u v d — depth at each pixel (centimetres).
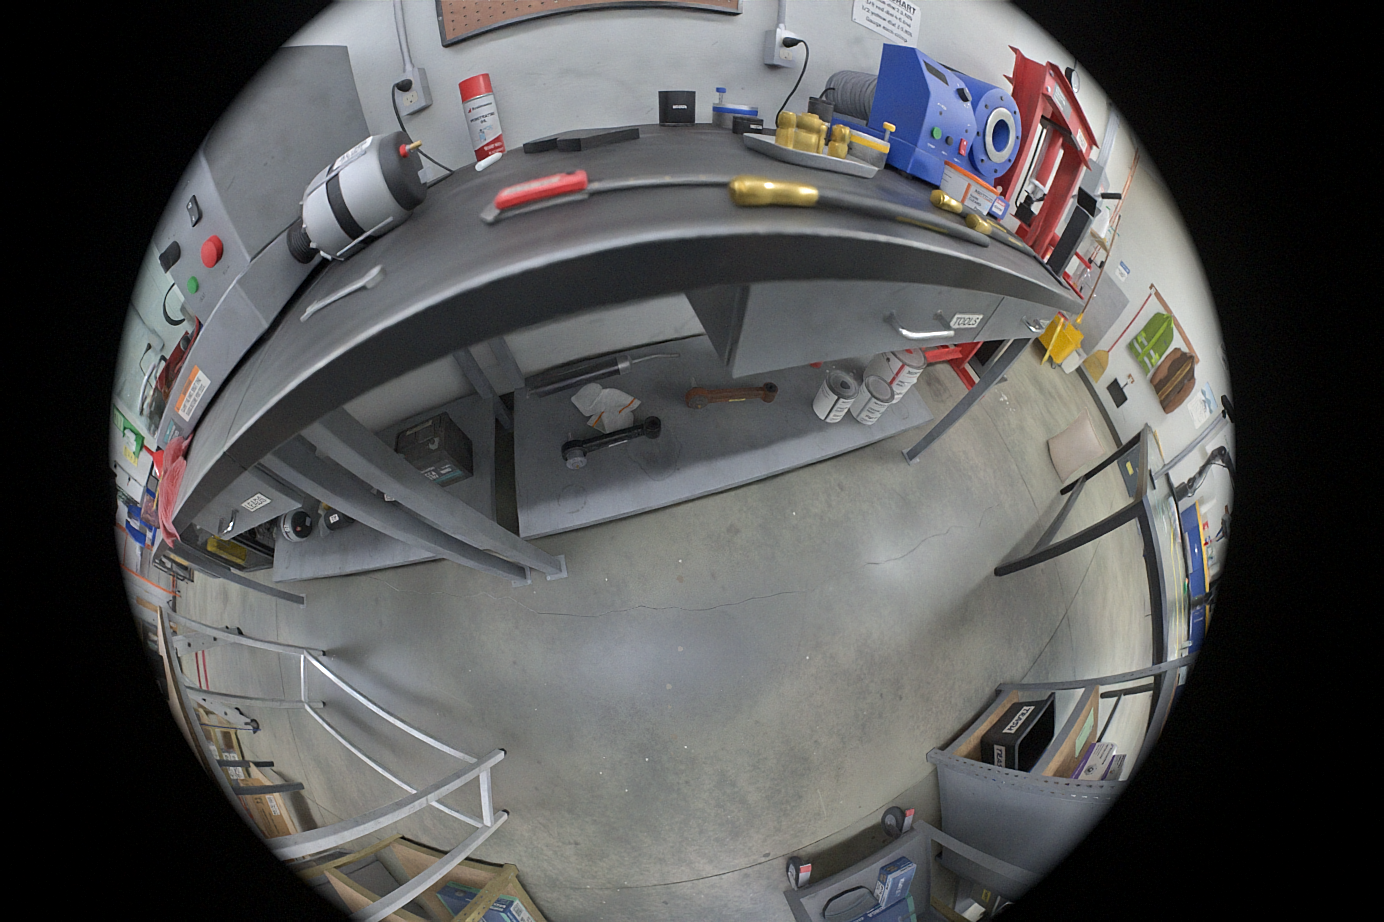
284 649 43.3
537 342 97.0
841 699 69.7
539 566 78.0
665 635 82.4
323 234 14.5
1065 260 22.0
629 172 20.2
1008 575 80.2
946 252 16.2
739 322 25.1
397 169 15.6
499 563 74.8
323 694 54.5
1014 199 59.5
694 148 26.7
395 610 80.1
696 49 31.5
